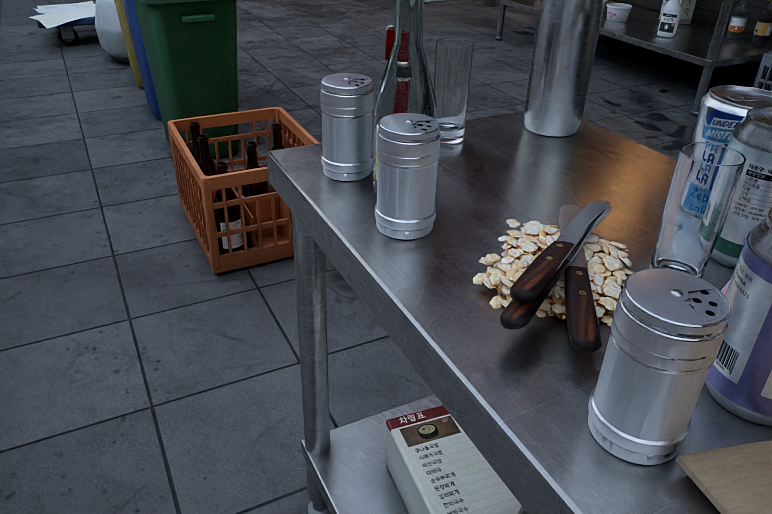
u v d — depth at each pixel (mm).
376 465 912
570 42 710
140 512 1019
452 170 681
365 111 618
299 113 2643
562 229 523
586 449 358
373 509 850
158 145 2312
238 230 1561
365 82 616
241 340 1388
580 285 451
